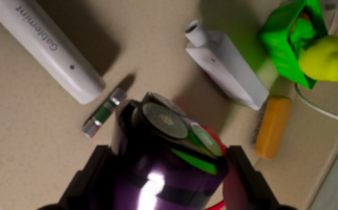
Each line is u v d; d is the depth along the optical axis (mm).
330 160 338
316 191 334
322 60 282
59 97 217
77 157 237
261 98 298
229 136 352
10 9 165
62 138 226
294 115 405
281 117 351
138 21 242
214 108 324
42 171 222
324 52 282
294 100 420
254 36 337
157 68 264
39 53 181
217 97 323
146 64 256
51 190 230
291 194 341
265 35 324
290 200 338
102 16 223
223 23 302
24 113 205
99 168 104
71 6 207
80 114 230
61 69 188
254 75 282
